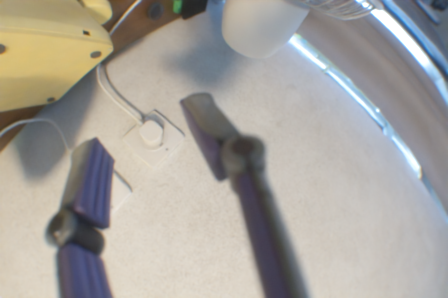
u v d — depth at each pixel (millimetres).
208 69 399
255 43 213
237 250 286
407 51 356
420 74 362
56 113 289
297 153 376
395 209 396
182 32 427
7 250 186
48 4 114
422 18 1098
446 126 328
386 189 409
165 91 357
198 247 275
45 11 108
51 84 192
